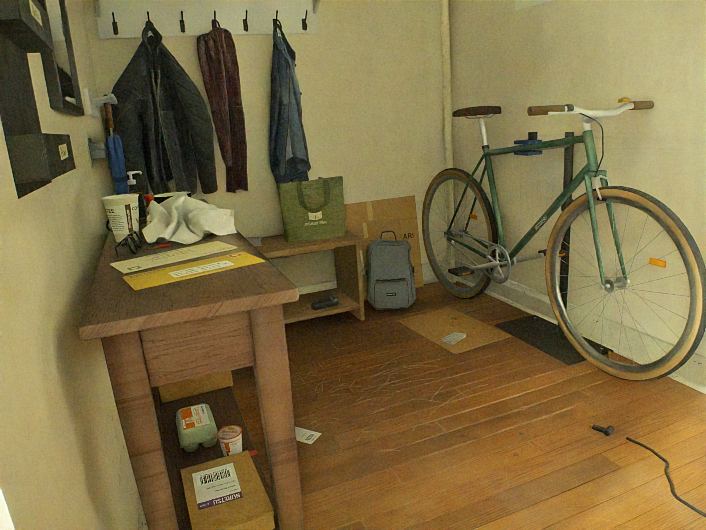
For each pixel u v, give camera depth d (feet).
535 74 8.078
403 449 5.561
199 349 2.676
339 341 8.454
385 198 10.355
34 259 2.342
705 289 4.879
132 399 2.553
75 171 4.201
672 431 5.454
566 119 7.645
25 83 2.696
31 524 1.631
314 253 10.067
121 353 2.482
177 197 4.359
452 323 8.804
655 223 6.529
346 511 4.714
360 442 5.742
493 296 9.951
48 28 2.777
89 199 4.867
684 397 6.068
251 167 9.247
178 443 4.800
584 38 7.064
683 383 6.365
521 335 8.113
